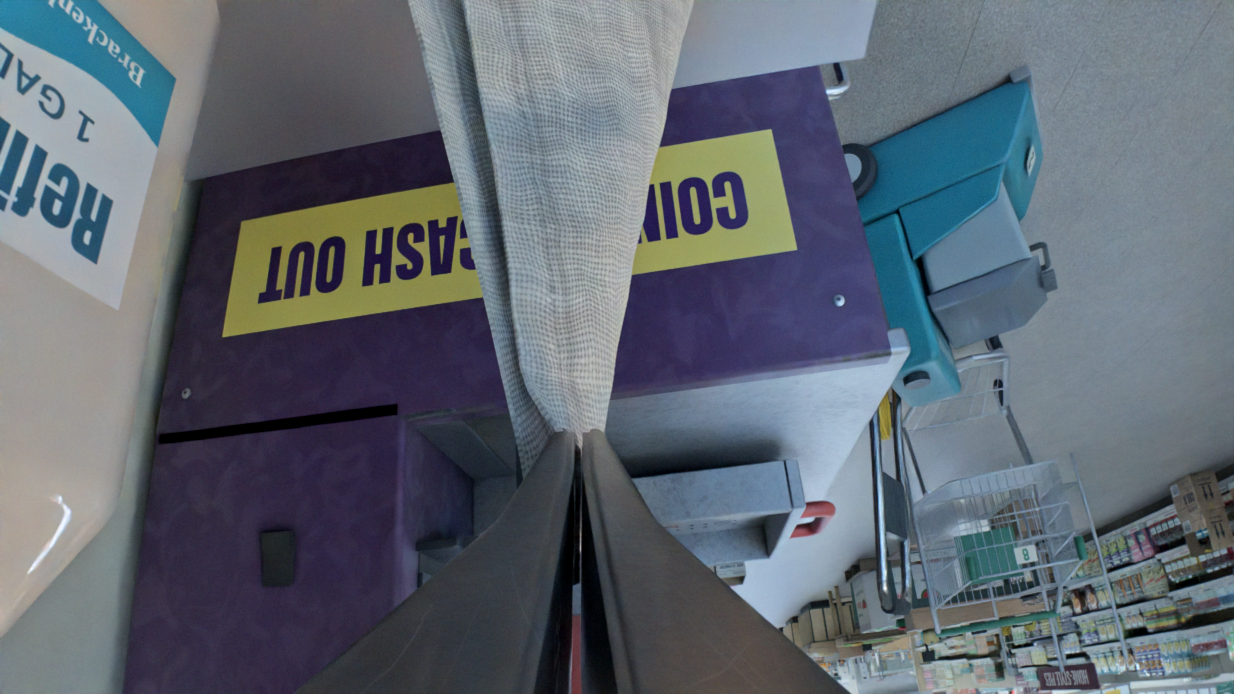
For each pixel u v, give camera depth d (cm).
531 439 10.1
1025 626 602.1
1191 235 224.3
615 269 11.5
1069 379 340.1
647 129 13.2
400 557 44.5
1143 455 509.8
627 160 12.4
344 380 49.7
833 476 70.6
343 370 50.1
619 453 58.3
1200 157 185.8
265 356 51.6
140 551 47.0
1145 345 309.6
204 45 21.4
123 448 16.7
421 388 48.6
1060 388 350.7
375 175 56.8
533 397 9.6
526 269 10.3
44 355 14.1
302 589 44.2
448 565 6.0
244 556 45.6
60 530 14.5
